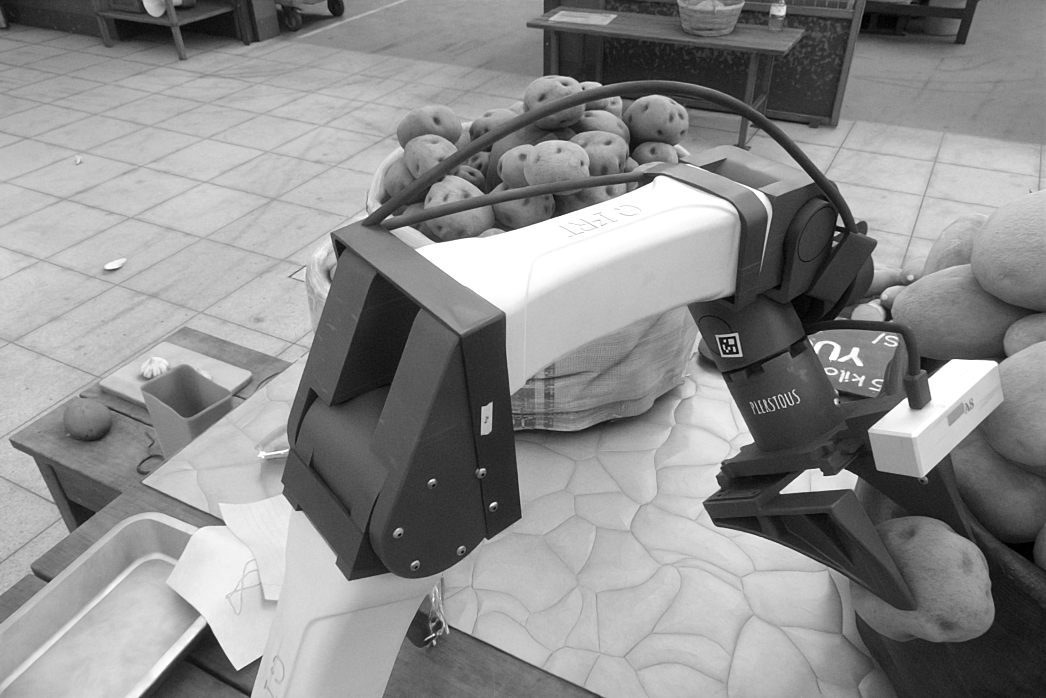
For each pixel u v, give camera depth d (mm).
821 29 3773
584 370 860
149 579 776
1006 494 532
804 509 454
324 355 360
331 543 347
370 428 346
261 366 1574
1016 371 479
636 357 866
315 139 3988
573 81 875
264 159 3785
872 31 5364
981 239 548
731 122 4068
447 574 772
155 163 3766
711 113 4183
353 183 3539
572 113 874
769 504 484
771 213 412
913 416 413
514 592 753
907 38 5253
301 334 2570
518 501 367
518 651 703
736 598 744
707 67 4109
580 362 850
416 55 5184
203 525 833
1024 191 3328
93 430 1385
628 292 384
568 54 4494
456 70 4899
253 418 969
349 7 6325
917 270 1269
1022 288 528
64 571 738
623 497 852
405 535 330
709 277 415
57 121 4260
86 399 1427
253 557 746
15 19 6009
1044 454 467
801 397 481
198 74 4919
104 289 2825
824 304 505
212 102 4480
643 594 749
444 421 313
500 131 352
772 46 3482
